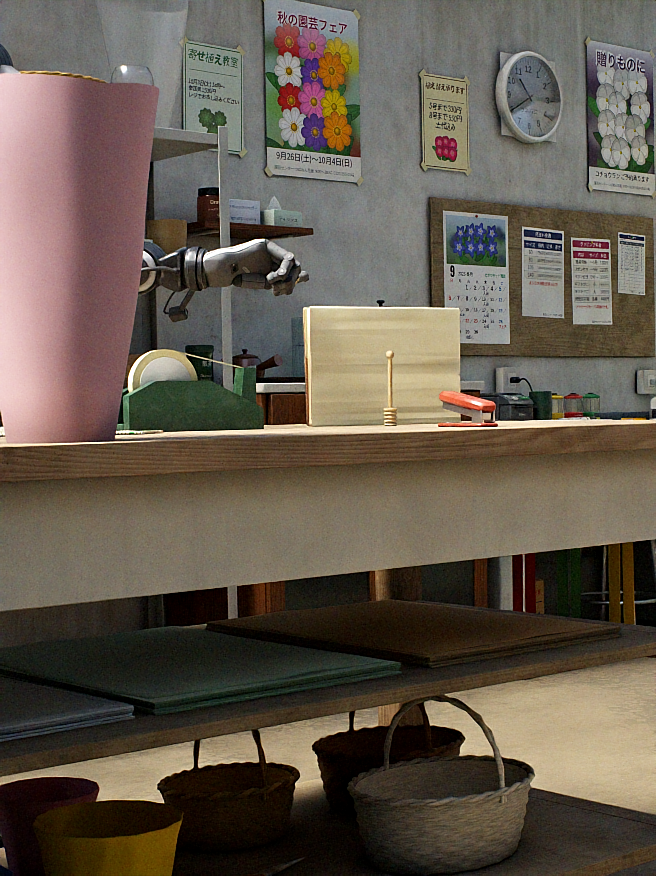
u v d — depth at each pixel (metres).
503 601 4.644
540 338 5.426
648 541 5.156
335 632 2.340
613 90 5.689
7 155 1.586
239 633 2.420
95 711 1.769
